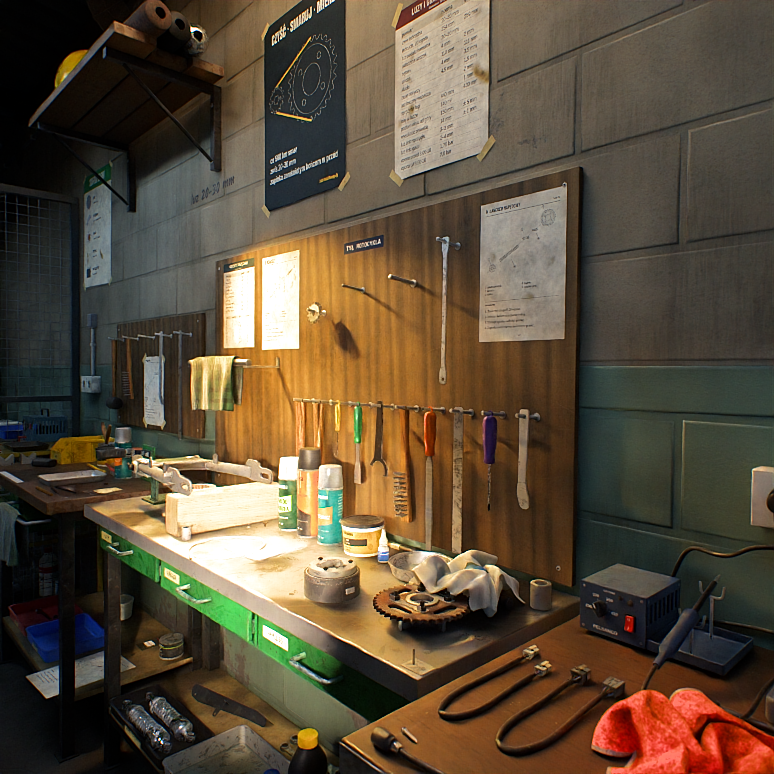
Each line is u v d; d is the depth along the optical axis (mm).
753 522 922
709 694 811
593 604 969
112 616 1957
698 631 989
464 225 1366
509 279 1278
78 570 3297
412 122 1501
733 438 986
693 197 1026
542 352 1222
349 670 1029
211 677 2147
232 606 1320
